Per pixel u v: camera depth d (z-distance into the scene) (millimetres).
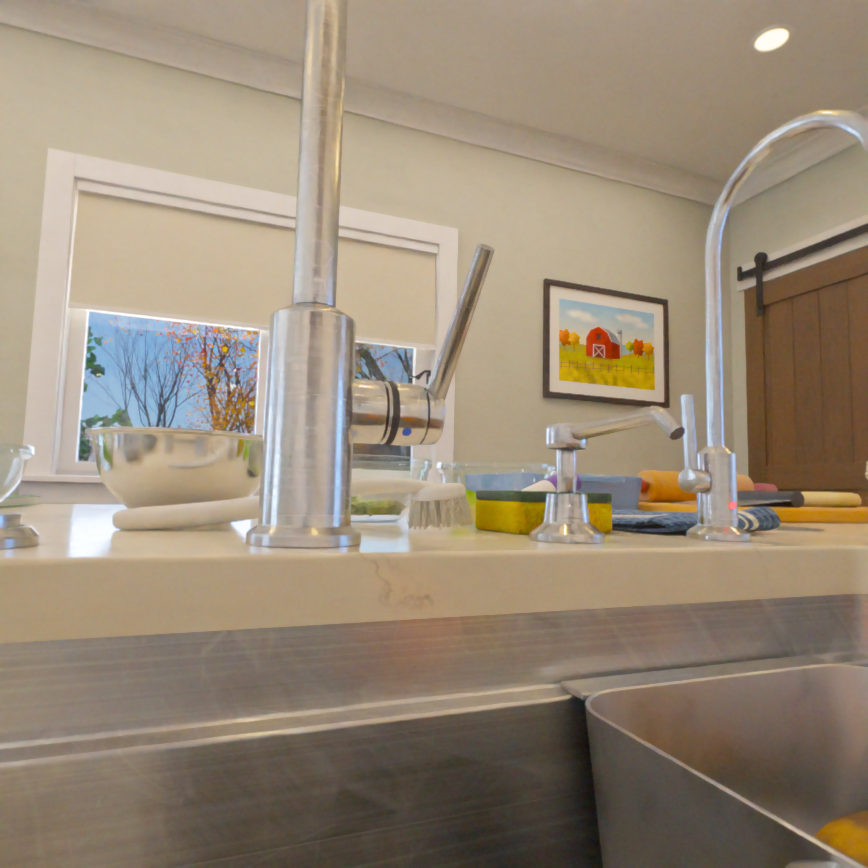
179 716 252
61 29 2267
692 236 3387
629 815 247
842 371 2773
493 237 2912
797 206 3096
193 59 2432
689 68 2509
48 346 2176
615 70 2531
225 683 260
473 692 301
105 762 227
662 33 2323
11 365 2145
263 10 2258
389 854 263
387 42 2404
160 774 233
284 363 315
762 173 3250
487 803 282
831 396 2815
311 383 313
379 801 263
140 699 248
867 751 345
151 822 231
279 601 267
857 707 351
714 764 318
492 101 2751
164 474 464
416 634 293
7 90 2205
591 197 3147
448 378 342
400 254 2735
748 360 3241
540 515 441
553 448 406
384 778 265
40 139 2232
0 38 2209
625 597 335
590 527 377
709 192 3420
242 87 2521
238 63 2486
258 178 2517
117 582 244
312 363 314
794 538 466
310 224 332
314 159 335
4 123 2193
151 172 2348
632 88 2641
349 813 258
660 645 346
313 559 274
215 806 239
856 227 2751
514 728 290
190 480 471
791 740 339
